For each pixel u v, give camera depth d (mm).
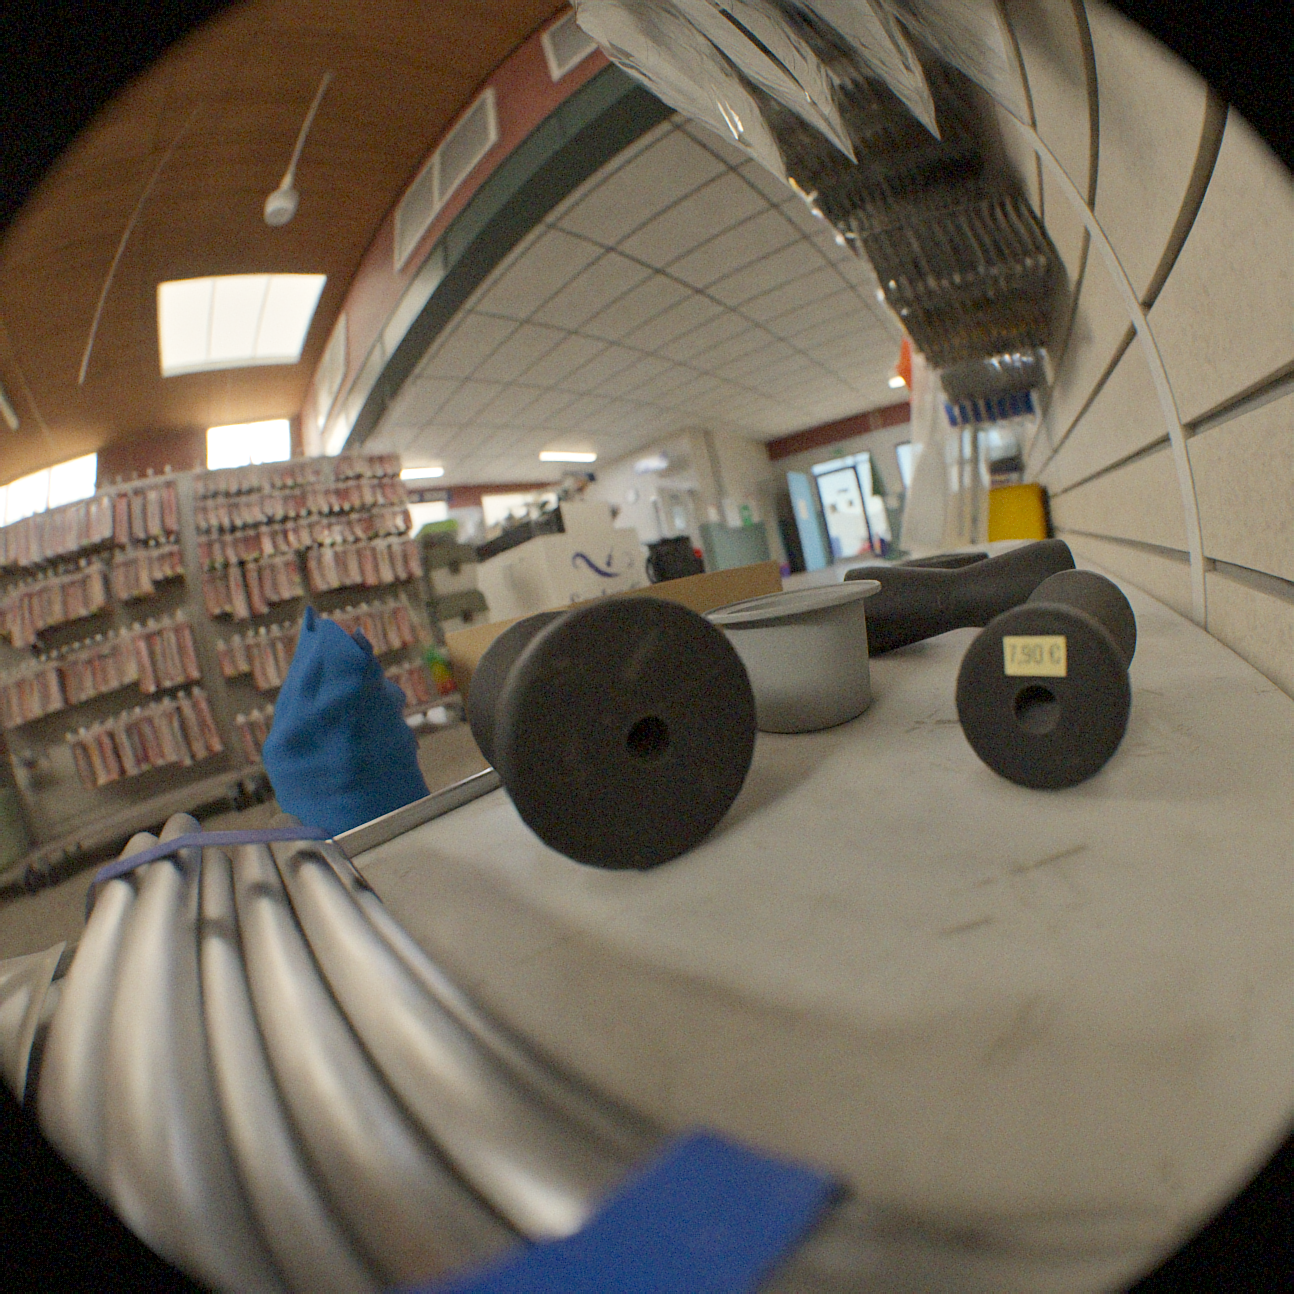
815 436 9610
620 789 154
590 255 2924
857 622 259
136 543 1005
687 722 166
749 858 158
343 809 464
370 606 1888
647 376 5670
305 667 442
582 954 123
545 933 136
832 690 256
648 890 152
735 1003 95
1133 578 404
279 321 3668
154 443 3952
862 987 89
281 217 1179
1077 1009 56
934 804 157
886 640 376
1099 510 530
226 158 1049
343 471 1651
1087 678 116
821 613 247
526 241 2556
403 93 1430
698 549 2900
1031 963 75
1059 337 448
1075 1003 58
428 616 2263
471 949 130
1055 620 122
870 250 463
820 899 127
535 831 142
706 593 519
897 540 9133
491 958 125
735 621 253
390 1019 59
